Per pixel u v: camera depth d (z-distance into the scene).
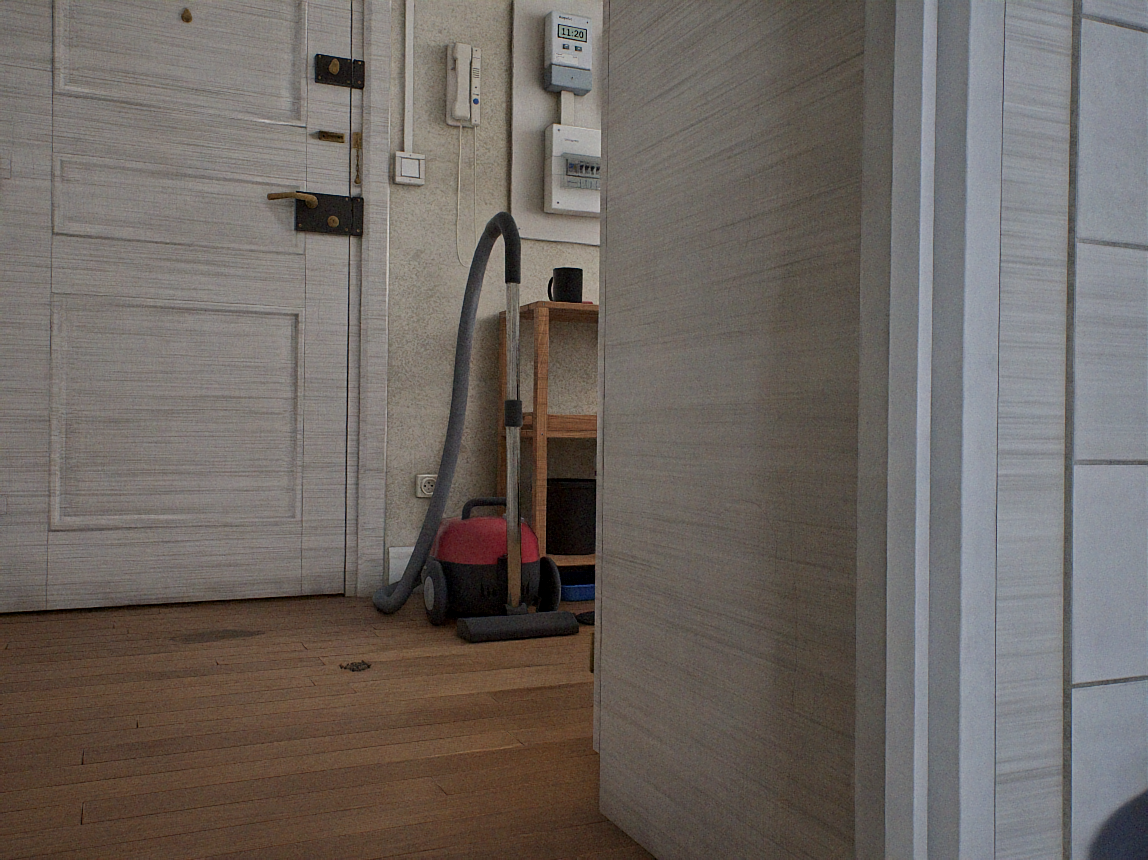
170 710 1.665
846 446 0.831
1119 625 0.704
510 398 2.314
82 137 2.510
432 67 2.866
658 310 1.124
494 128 2.941
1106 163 0.697
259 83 2.680
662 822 1.102
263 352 2.685
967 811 0.659
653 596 1.126
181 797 1.282
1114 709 0.702
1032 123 0.680
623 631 1.192
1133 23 0.708
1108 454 0.699
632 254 1.183
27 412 2.463
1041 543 0.685
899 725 0.690
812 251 0.876
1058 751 0.691
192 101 2.617
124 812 1.232
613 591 1.217
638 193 1.171
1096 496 0.695
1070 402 0.690
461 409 2.460
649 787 1.129
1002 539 0.671
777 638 0.915
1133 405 0.709
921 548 0.680
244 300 2.663
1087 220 0.690
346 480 2.777
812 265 0.875
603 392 1.251
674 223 1.094
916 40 0.684
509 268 2.319
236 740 1.511
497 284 2.946
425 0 2.857
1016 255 0.675
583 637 2.272
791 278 0.902
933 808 0.678
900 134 0.696
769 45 0.939
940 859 0.672
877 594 0.728
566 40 2.951
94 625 2.350
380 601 2.537
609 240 1.239
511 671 1.951
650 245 1.143
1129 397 0.707
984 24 0.663
